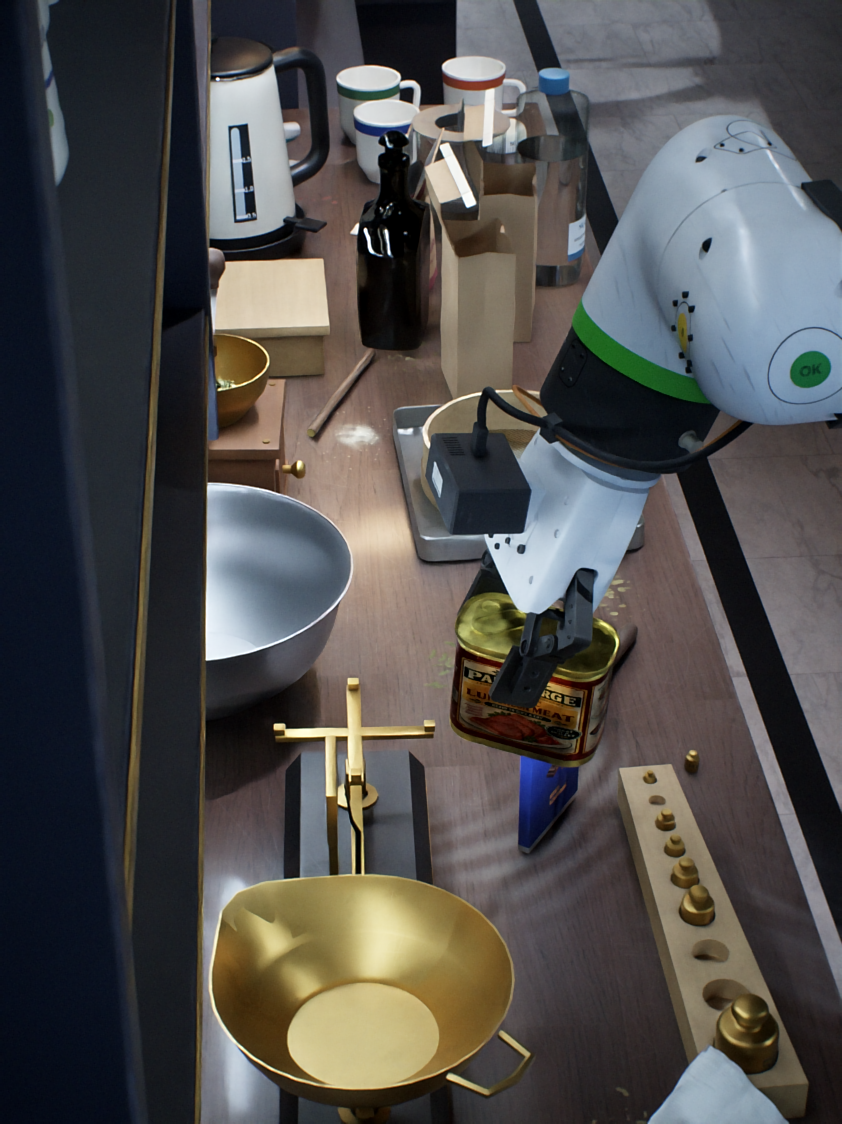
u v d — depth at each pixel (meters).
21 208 0.369
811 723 3.212
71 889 0.453
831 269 1.063
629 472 1.271
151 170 0.865
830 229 1.080
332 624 1.714
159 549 1.149
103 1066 0.482
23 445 0.394
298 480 2.049
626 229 1.208
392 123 2.586
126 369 0.724
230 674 1.639
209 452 1.905
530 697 1.325
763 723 3.212
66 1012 0.472
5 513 0.402
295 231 2.475
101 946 0.463
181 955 0.889
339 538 1.762
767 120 5.220
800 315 1.058
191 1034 0.852
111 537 0.635
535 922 1.534
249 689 1.660
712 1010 1.420
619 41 5.687
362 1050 1.268
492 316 2.122
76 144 0.888
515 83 2.737
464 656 1.353
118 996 0.471
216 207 2.411
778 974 1.491
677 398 1.221
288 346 2.206
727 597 3.494
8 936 0.459
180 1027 0.855
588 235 4.670
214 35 2.372
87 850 0.448
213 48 2.391
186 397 1.291
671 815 1.576
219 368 1.984
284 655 1.656
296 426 2.136
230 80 2.349
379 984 1.313
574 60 5.570
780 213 1.098
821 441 3.918
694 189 1.150
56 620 0.416
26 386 0.387
